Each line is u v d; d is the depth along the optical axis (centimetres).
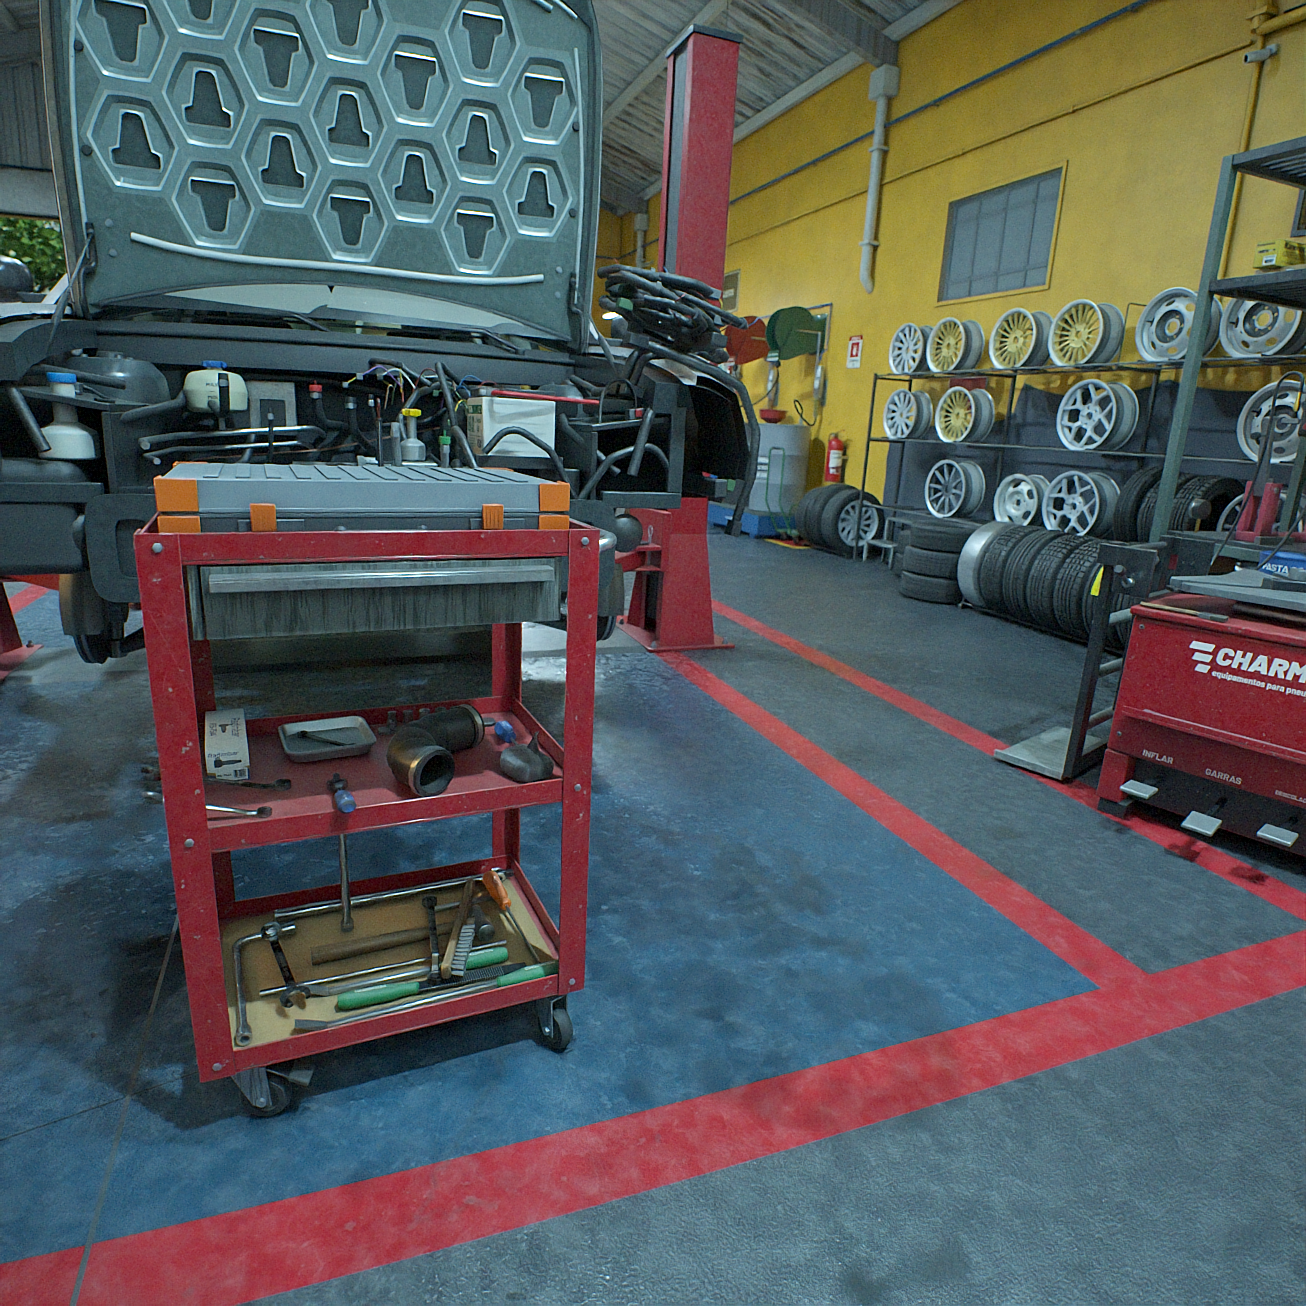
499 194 262.1
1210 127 465.3
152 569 98.8
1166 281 497.5
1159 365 492.1
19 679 315.6
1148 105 500.3
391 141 246.9
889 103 730.5
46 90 212.4
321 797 127.8
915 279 712.4
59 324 195.2
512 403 195.7
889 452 756.2
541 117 257.1
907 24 688.5
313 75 233.2
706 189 366.6
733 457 207.6
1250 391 453.7
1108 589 252.3
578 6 241.2
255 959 144.8
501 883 166.5
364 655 369.1
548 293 277.5
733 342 920.5
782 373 929.1
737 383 202.3
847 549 748.6
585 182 265.2
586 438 202.6
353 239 257.6
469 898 158.5
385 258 260.2
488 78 248.5
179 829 107.9
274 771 136.0
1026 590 484.0
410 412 211.4
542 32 243.9
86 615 202.9
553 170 263.5
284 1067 126.0
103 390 199.6
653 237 1265.4
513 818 176.7
